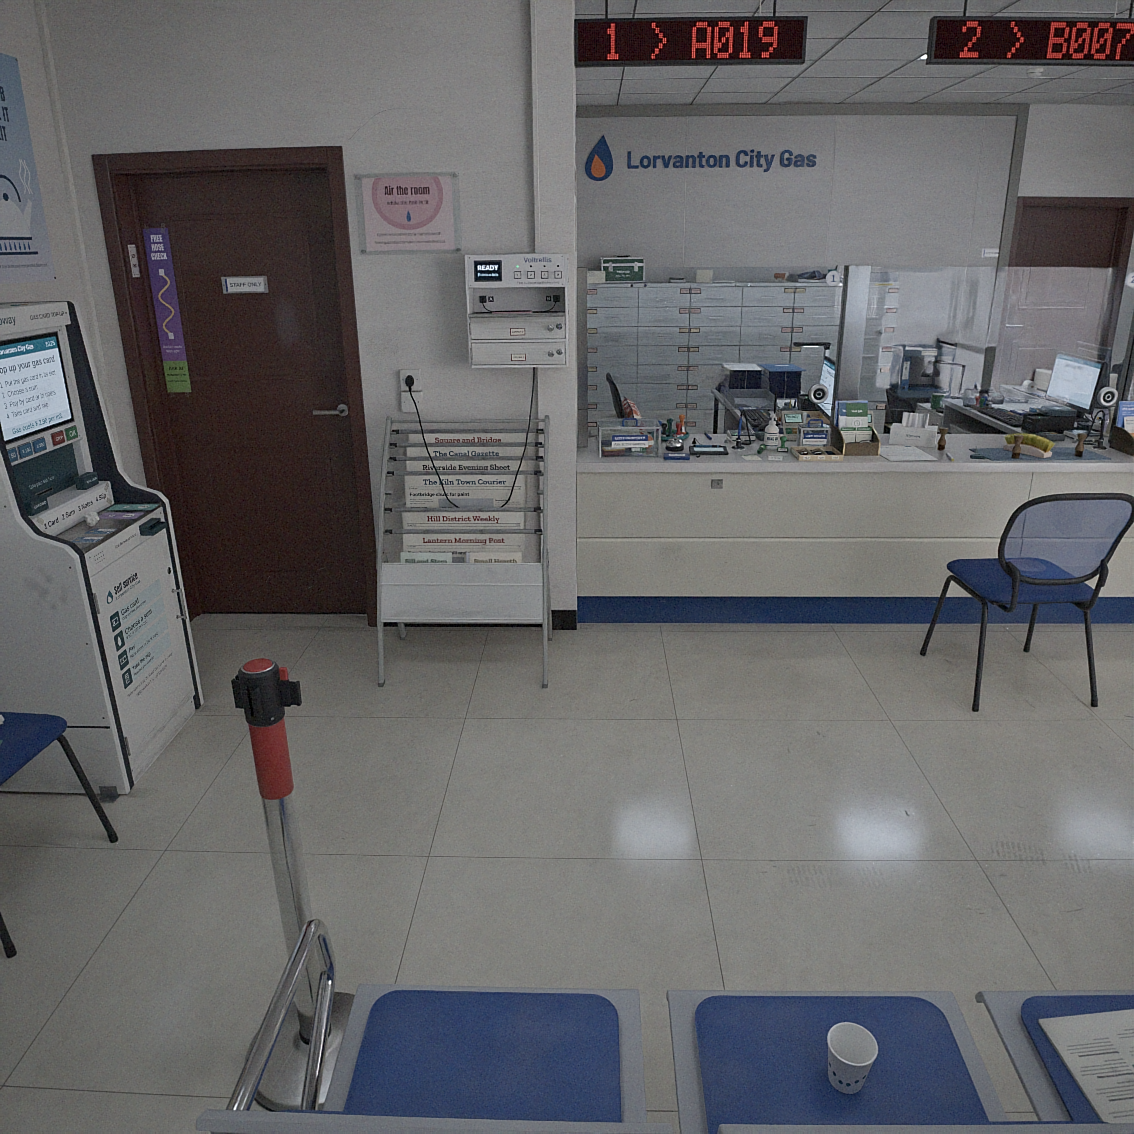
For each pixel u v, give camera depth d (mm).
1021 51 3383
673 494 3834
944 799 2765
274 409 3906
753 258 7402
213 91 3335
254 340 3802
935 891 2369
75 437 2908
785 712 3302
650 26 3404
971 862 2477
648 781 2889
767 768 2950
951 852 2521
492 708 3361
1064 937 2195
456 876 2459
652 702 3390
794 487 3804
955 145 7035
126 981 2100
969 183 7131
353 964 2154
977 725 3188
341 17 3233
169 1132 1728
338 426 3923
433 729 3218
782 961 2146
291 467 3997
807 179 7170
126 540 2825
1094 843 2541
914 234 7286
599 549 3921
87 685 2683
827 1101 1307
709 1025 1441
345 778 2924
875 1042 1308
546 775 2929
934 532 3853
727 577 3947
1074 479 3747
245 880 2447
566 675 3612
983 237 7273
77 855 2549
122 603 2801
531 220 3465
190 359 3836
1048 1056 1374
